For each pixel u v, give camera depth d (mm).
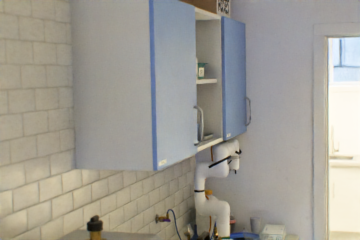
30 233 1978
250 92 3590
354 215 6546
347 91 7018
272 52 3532
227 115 3146
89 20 2199
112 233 2048
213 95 3102
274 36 3521
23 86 1935
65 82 2191
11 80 1872
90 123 2233
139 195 2865
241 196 3659
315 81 3462
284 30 3501
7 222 1856
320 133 3478
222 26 3078
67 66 2205
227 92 3143
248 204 3650
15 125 1894
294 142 3538
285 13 3491
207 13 2843
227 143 3164
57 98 2138
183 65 2447
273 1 3506
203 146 2792
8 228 1861
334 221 6614
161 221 3056
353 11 3380
